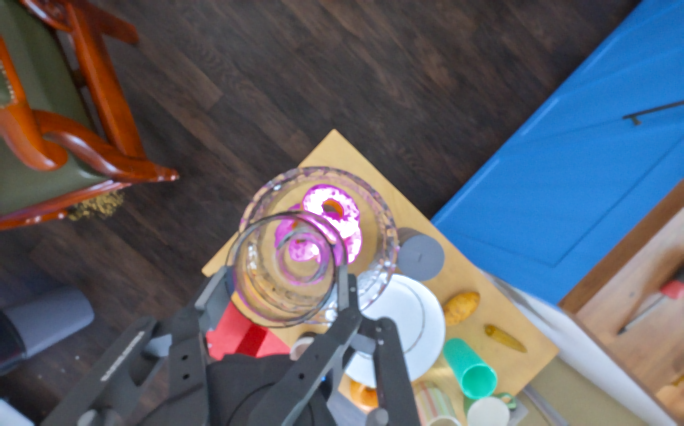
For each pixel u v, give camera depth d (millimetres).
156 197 1276
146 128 1250
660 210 429
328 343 109
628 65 877
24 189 777
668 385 427
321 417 89
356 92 1267
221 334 1326
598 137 718
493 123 1299
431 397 535
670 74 692
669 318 418
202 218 1291
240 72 1243
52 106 765
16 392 1329
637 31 1032
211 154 1268
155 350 123
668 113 587
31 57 753
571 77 1190
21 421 1244
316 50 1246
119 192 1269
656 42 846
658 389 427
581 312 412
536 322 719
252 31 1231
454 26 1258
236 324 1325
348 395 589
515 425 889
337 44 1247
